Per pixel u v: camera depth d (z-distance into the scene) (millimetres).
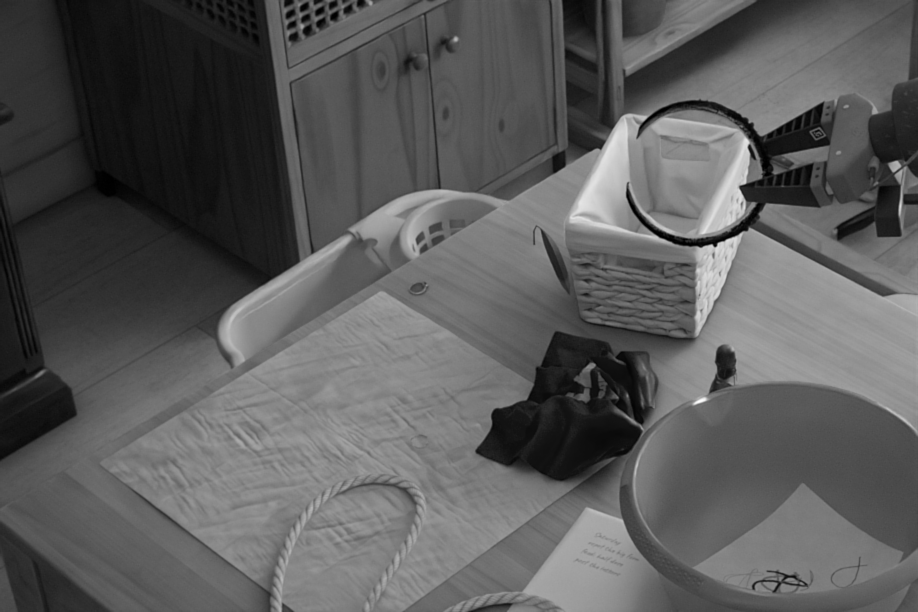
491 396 2421
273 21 3366
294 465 2336
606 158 2536
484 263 2613
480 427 2380
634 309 2493
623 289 2476
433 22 3636
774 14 4517
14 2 3778
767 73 4340
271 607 2163
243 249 3760
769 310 2538
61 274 3848
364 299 2561
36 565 2273
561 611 2150
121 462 2343
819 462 2255
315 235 3635
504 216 2688
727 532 2245
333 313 2541
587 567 2213
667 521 2207
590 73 4088
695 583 2014
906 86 2234
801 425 2240
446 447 2356
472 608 2163
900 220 2268
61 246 3913
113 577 2209
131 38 3690
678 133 2585
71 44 3840
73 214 3989
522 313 2538
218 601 2182
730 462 2251
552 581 2199
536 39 3852
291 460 2342
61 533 2260
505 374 2451
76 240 3926
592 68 4083
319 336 2507
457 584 2197
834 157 2246
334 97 3535
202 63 3564
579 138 4131
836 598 1994
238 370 2462
